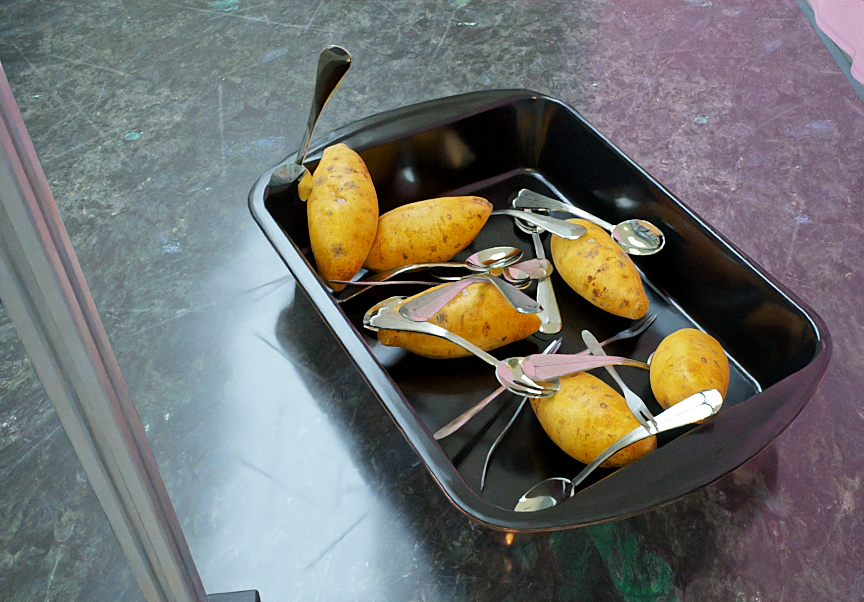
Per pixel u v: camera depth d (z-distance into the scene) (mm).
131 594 542
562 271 713
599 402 587
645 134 893
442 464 533
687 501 611
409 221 703
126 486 386
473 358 681
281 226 664
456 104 784
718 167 864
